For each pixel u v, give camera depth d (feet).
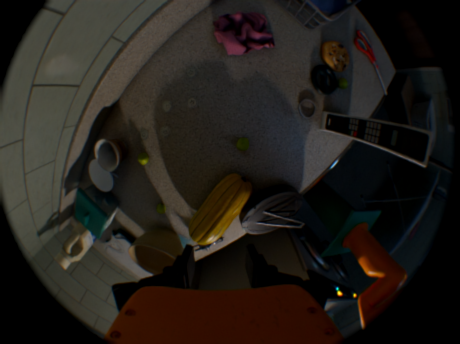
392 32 1.591
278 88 0.964
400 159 4.179
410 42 1.161
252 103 0.993
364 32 0.773
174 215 1.221
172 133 1.047
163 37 0.818
